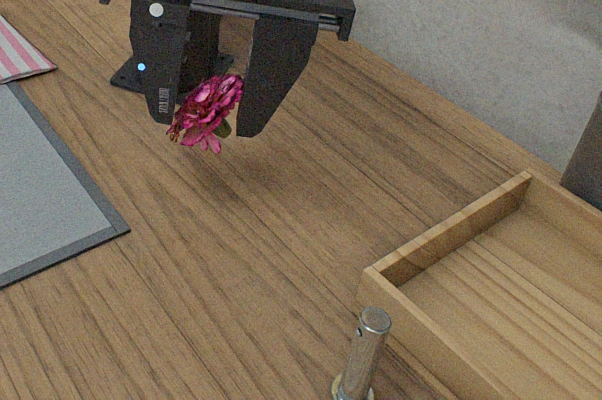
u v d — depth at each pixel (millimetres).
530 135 620
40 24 716
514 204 490
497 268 455
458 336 413
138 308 434
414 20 696
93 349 410
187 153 555
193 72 607
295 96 621
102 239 476
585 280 448
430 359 386
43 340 415
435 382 389
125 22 722
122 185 524
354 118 596
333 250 476
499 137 579
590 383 390
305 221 497
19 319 426
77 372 398
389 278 425
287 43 407
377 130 583
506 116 636
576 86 569
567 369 396
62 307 434
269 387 393
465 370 365
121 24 719
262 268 462
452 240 455
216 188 523
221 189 522
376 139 574
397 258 419
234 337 419
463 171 544
